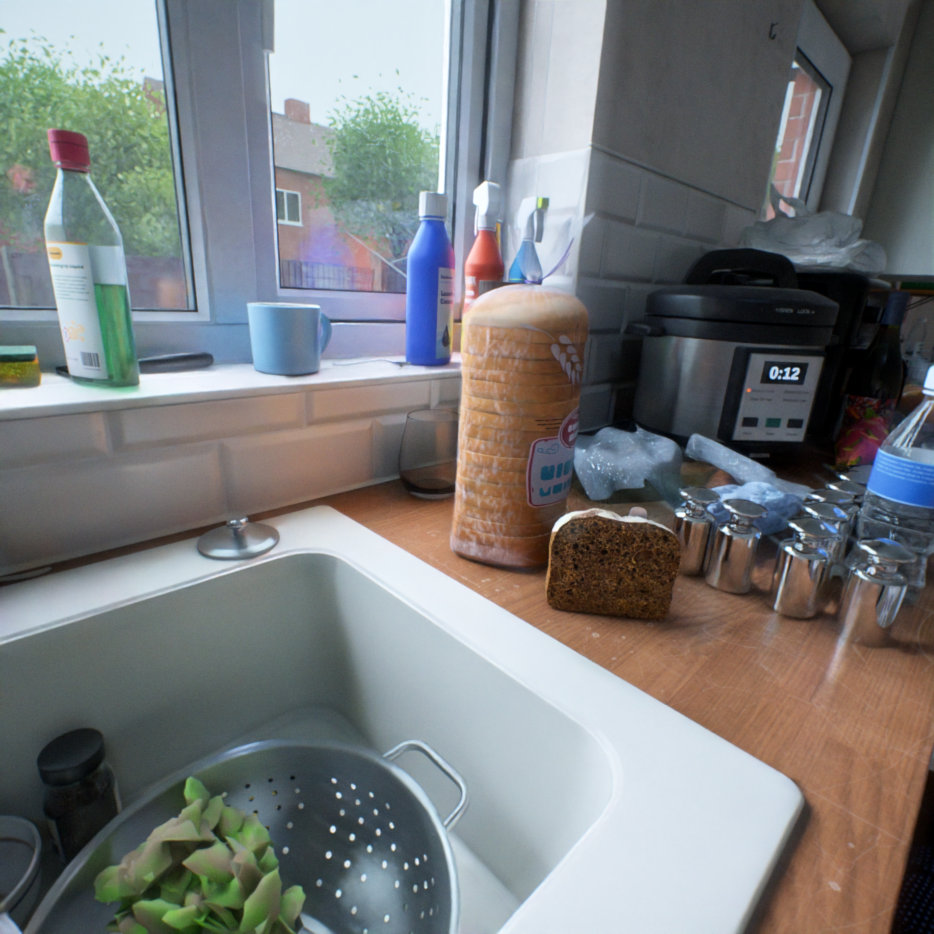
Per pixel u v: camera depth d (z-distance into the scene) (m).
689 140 1.086
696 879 0.245
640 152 0.980
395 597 0.463
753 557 0.493
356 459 0.704
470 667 0.403
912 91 2.000
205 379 0.611
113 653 0.429
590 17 0.840
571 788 0.346
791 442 0.854
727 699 0.369
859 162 1.969
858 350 1.042
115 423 0.502
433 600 0.452
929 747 0.338
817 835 0.277
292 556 0.523
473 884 0.413
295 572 0.529
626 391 1.156
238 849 0.327
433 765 0.455
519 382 0.469
